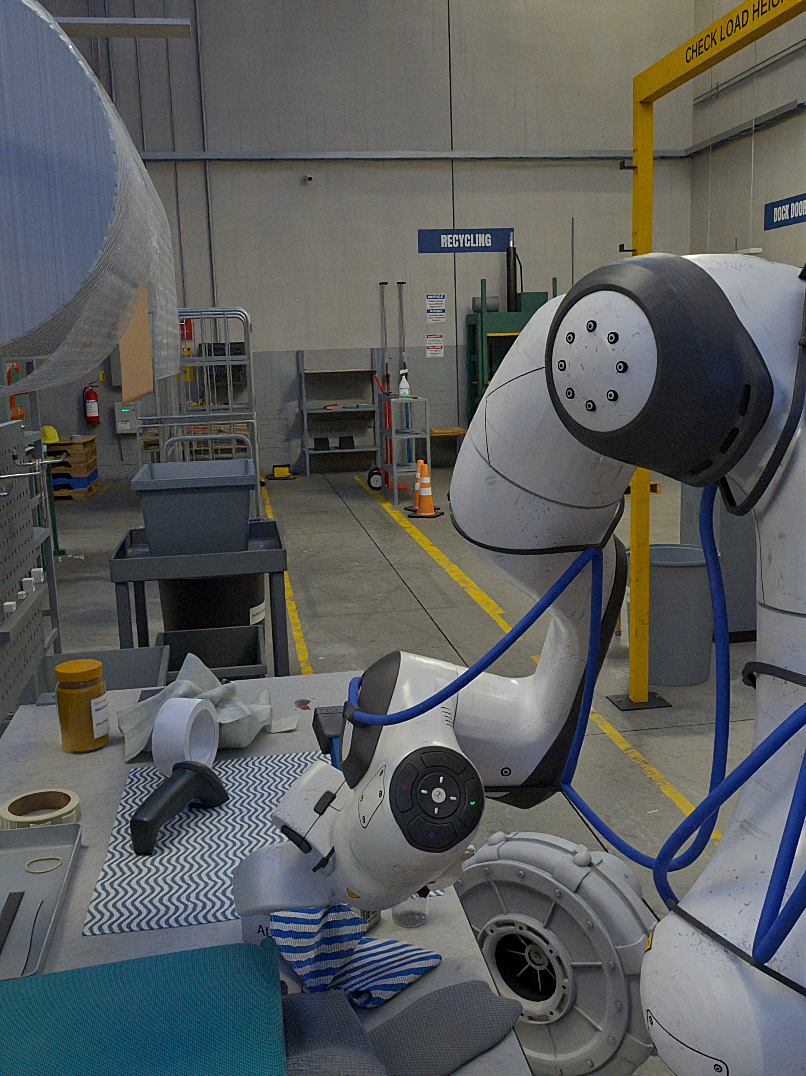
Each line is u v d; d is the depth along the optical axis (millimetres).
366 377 12913
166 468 3824
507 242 12902
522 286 12630
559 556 676
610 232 13091
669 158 13049
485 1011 909
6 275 700
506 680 840
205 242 12330
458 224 12770
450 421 13180
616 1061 1945
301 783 863
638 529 4216
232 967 896
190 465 3837
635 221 4018
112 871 1195
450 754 742
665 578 4460
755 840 510
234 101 12111
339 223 12540
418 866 733
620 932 1894
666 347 481
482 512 667
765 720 522
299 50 12129
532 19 12491
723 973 481
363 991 953
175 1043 803
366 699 798
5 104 682
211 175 12211
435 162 12597
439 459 13242
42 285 705
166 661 3047
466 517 681
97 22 8665
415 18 12274
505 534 666
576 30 12596
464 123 12573
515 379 633
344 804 852
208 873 1183
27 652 1659
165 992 869
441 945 1027
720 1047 474
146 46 11859
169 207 12198
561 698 781
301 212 12447
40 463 1645
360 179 12491
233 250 12397
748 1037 468
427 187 12633
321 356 12779
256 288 12515
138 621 3897
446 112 12517
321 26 12122
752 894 497
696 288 489
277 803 1361
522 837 2062
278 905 856
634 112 3963
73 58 684
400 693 792
